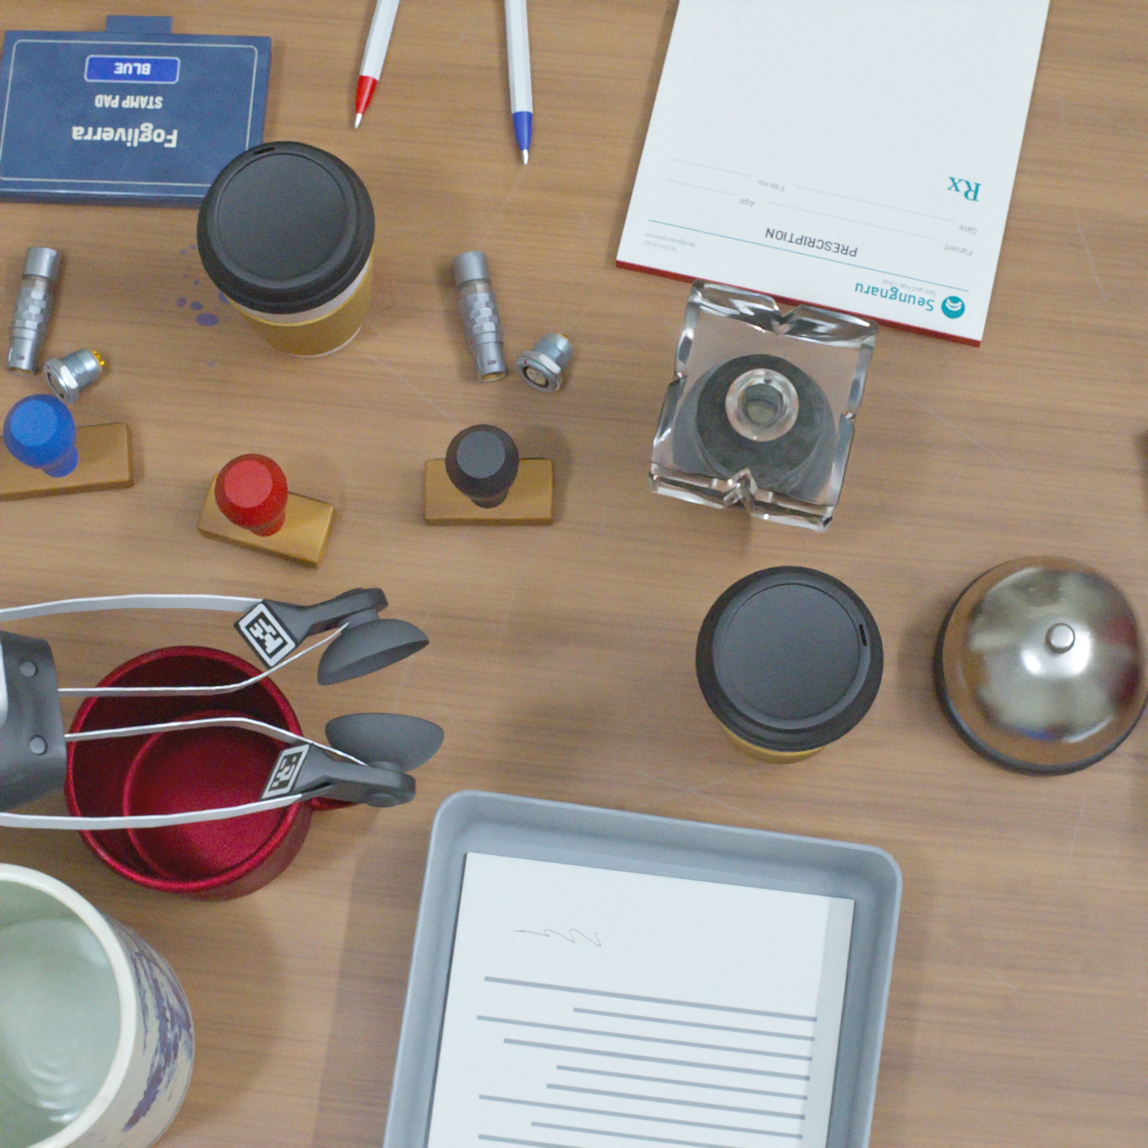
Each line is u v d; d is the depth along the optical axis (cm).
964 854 113.9
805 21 121.1
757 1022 112.1
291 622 98.8
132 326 119.6
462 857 114.0
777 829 114.3
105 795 112.4
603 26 122.1
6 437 112.5
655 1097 111.5
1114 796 114.3
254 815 114.5
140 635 116.7
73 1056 111.6
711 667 105.1
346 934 113.8
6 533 117.7
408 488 117.8
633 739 115.3
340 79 121.8
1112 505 116.9
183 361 119.2
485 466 111.2
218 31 122.4
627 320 119.1
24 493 116.8
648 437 118.0
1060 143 120.4
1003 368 118.3
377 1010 113.1
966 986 112.8
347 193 109.2
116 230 120.5
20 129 120.0
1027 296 119.0
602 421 118.2
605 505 117.4
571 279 119.6
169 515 117.7
